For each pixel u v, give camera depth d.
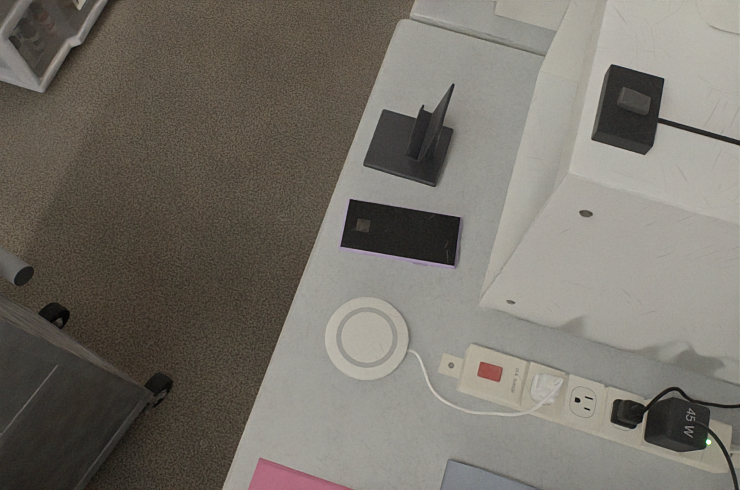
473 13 0.935
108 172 1.627
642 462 0.713
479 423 0.723
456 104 0.877
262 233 1.580
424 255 0.785
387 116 0.854
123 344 1.469
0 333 0.776
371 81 1.754
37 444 1.017
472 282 0.784
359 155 0.843
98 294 1.510
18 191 1.599
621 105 0.448
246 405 1.429
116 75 1.734
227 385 1.443
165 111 1.698
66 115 1.683
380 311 0.754
